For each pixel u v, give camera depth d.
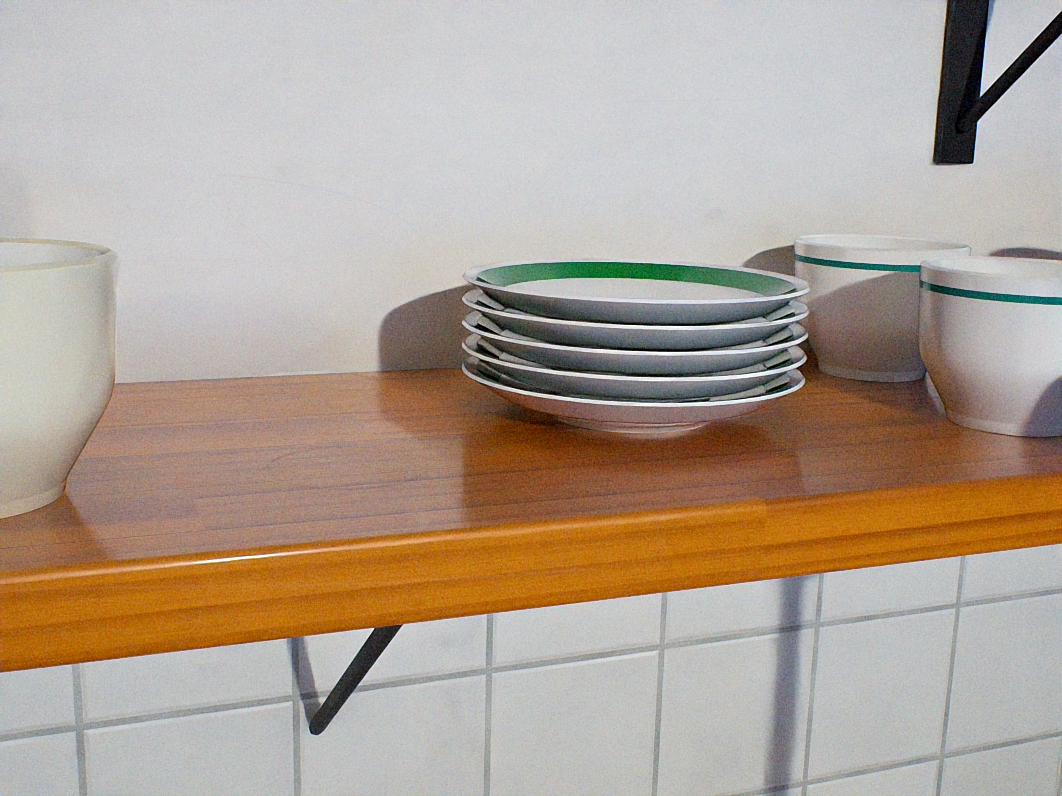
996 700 0.780
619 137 0.620
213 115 0.548
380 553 0.355
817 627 0.717
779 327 0.467
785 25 0.640
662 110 0.625
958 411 0.510
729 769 0.715
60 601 0.326
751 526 0.400
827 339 0.599
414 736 0.638
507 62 0.591
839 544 0.414
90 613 0.329
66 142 0.529
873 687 0.742
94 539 0.347
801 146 0.658
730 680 0.702
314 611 0.352
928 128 0.684
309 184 0.569
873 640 0.734
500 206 0.605
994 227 0.715
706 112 0.634
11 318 0.336
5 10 0.510
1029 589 0.771
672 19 0.617
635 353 0.442
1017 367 0.478
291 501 0.387
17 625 0.323
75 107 0.527
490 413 0.512
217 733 0.599
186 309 0.561
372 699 0.625
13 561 0.328
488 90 0.591
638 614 0.671
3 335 0.336
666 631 0.680
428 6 0.572
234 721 0.601
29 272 0.337
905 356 0.591
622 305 0.440
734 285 0.538
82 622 0.329
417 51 0.575
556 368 0.482
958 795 0.786
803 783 0.738
